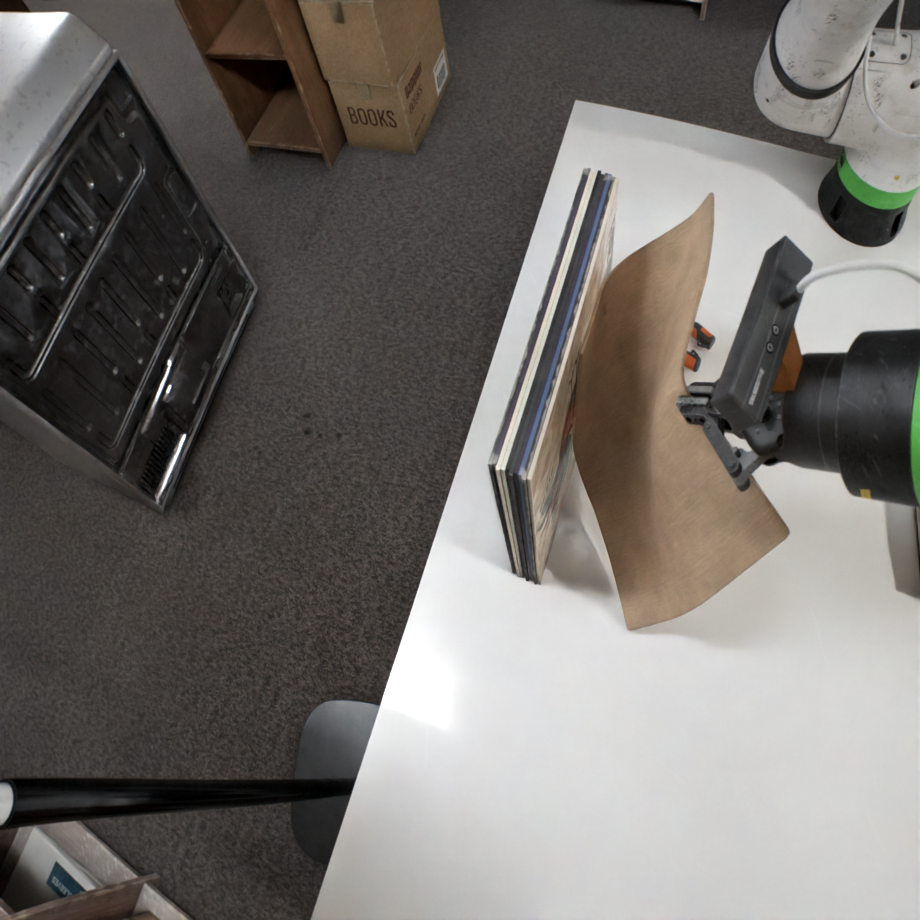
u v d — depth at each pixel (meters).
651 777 0.669
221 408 1.895
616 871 0.639
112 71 1.269
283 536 1.688
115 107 1.298
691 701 0.690
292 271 2.049
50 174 1.175
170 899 1.375
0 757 1.601
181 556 1.728
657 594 0.675
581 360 0.609
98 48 1.204
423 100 2.098
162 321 1.603
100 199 1.319
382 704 0.761
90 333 1.367
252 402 1.878
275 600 1.622
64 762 1.559
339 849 0.703
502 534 0.813
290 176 2.241
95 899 1.179
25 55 1.143
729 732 0.668
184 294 1.675
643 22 2.220
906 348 0.316
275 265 2.077
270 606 1.619
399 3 1.771
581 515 0.802
